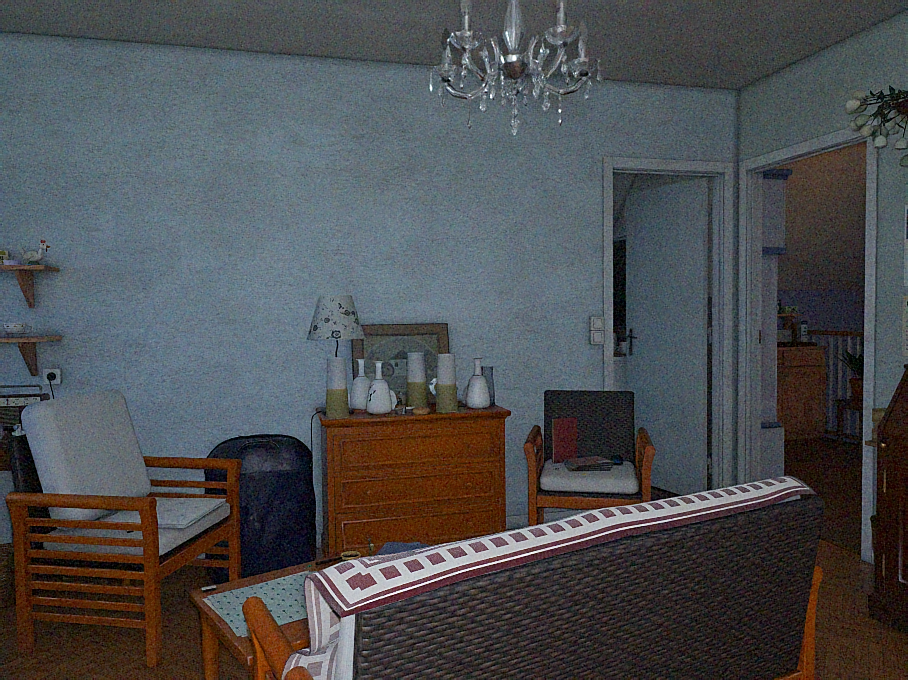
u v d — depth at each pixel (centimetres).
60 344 327.0
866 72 326.3
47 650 254.4
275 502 316.4
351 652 114.5
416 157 367.0
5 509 323.7
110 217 330.4
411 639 110.6
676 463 452.2
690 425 440.0
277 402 353.5
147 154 333.4
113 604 244.6
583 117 390.5
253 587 229.5
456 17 306.6
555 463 355.4
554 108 385.8
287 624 202.7
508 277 382.8
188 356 341.7
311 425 341.3
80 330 328.9
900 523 260.3
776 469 433.4
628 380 492.8
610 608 131.8
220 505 285.1
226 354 346.3
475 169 375.5
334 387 319.8
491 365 382.2
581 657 130.4
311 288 355.7
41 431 252.9
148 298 336.0
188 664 243.0
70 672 238.6
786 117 377.3
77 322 328.5
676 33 327.7
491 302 380.8
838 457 558.6
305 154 352.3
